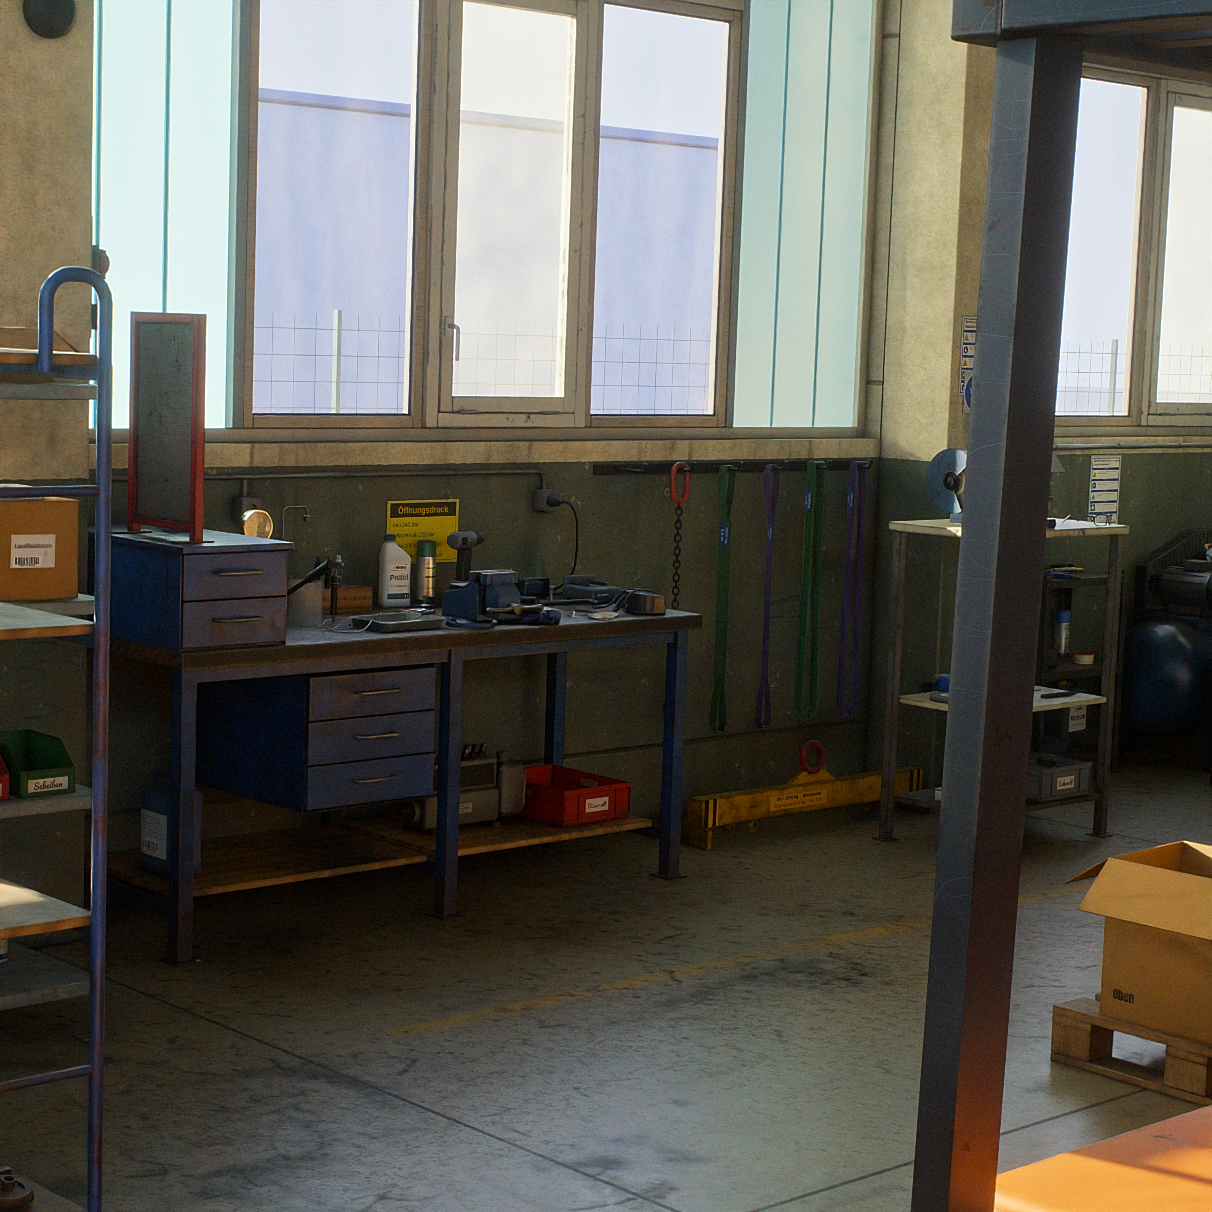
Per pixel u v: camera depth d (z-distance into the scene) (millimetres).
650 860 8419
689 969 7007
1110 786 10137
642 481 8865
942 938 2293
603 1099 5803
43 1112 5565
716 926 7522
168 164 7509
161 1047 6087
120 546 6932
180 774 6804
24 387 5814
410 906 7638
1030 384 2245
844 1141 5563
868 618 9785
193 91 7541
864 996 6787
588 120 8580
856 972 7040
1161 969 6017
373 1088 5824
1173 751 11068
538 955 7102
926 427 9537
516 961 7026
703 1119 5682
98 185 7356
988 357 2243
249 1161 5292
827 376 9619
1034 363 2246
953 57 9349
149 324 6935
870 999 6759
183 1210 4991
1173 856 6316
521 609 7423
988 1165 2329
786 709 9515
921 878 8290
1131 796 9930
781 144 9318
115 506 7396
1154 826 9329
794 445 9387
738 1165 5378
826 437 9623
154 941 7104
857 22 9519
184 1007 6443
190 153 7557
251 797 7297
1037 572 2282
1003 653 2261
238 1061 5996
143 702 7536
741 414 9316
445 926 7402
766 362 9378
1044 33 2199
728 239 9128
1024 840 8981
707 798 8667
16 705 6845
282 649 6944
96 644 4128
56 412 6832
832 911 7772
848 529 9540
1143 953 6052
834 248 9568
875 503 9740
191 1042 6137
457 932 7335
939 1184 2300
